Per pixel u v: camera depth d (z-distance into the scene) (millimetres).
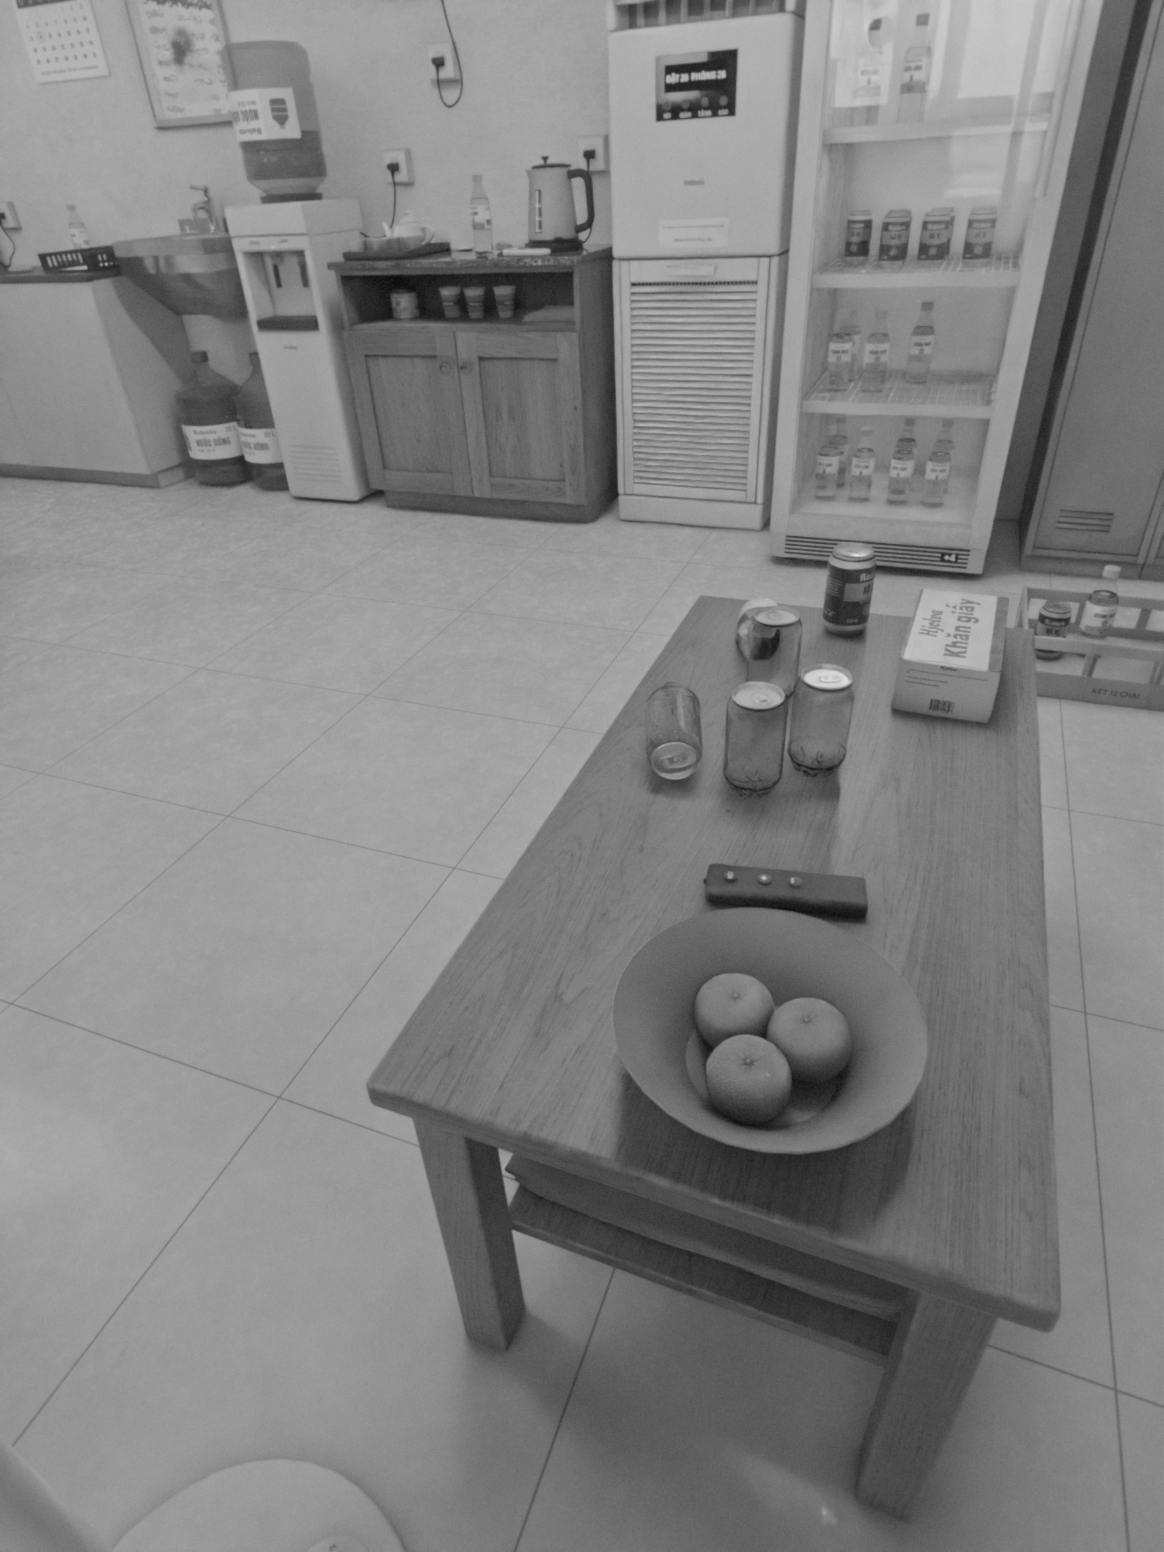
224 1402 914
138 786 1865
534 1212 899
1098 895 1457
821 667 998
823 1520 811
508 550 2902
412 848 1648
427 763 1882
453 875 1579
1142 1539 789
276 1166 1130
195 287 3206
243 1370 938
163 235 3476
